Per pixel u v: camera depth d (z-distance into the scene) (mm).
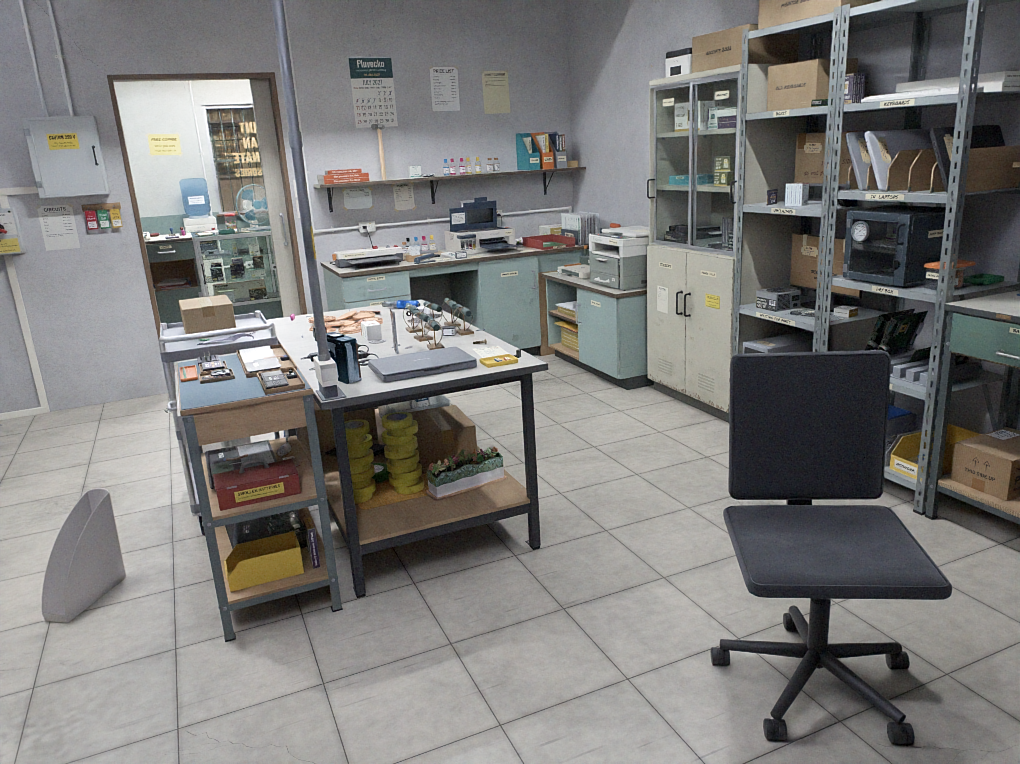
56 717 2186
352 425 2933
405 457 2939
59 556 2720
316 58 5143
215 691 2256
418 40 5381
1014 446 2834
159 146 7972
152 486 3739
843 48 3041
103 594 2805
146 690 2278
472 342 3060
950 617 2403
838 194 3158
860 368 2101
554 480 3551
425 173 5633
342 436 2518
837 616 2440
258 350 2834
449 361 2682
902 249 2926
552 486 3489
